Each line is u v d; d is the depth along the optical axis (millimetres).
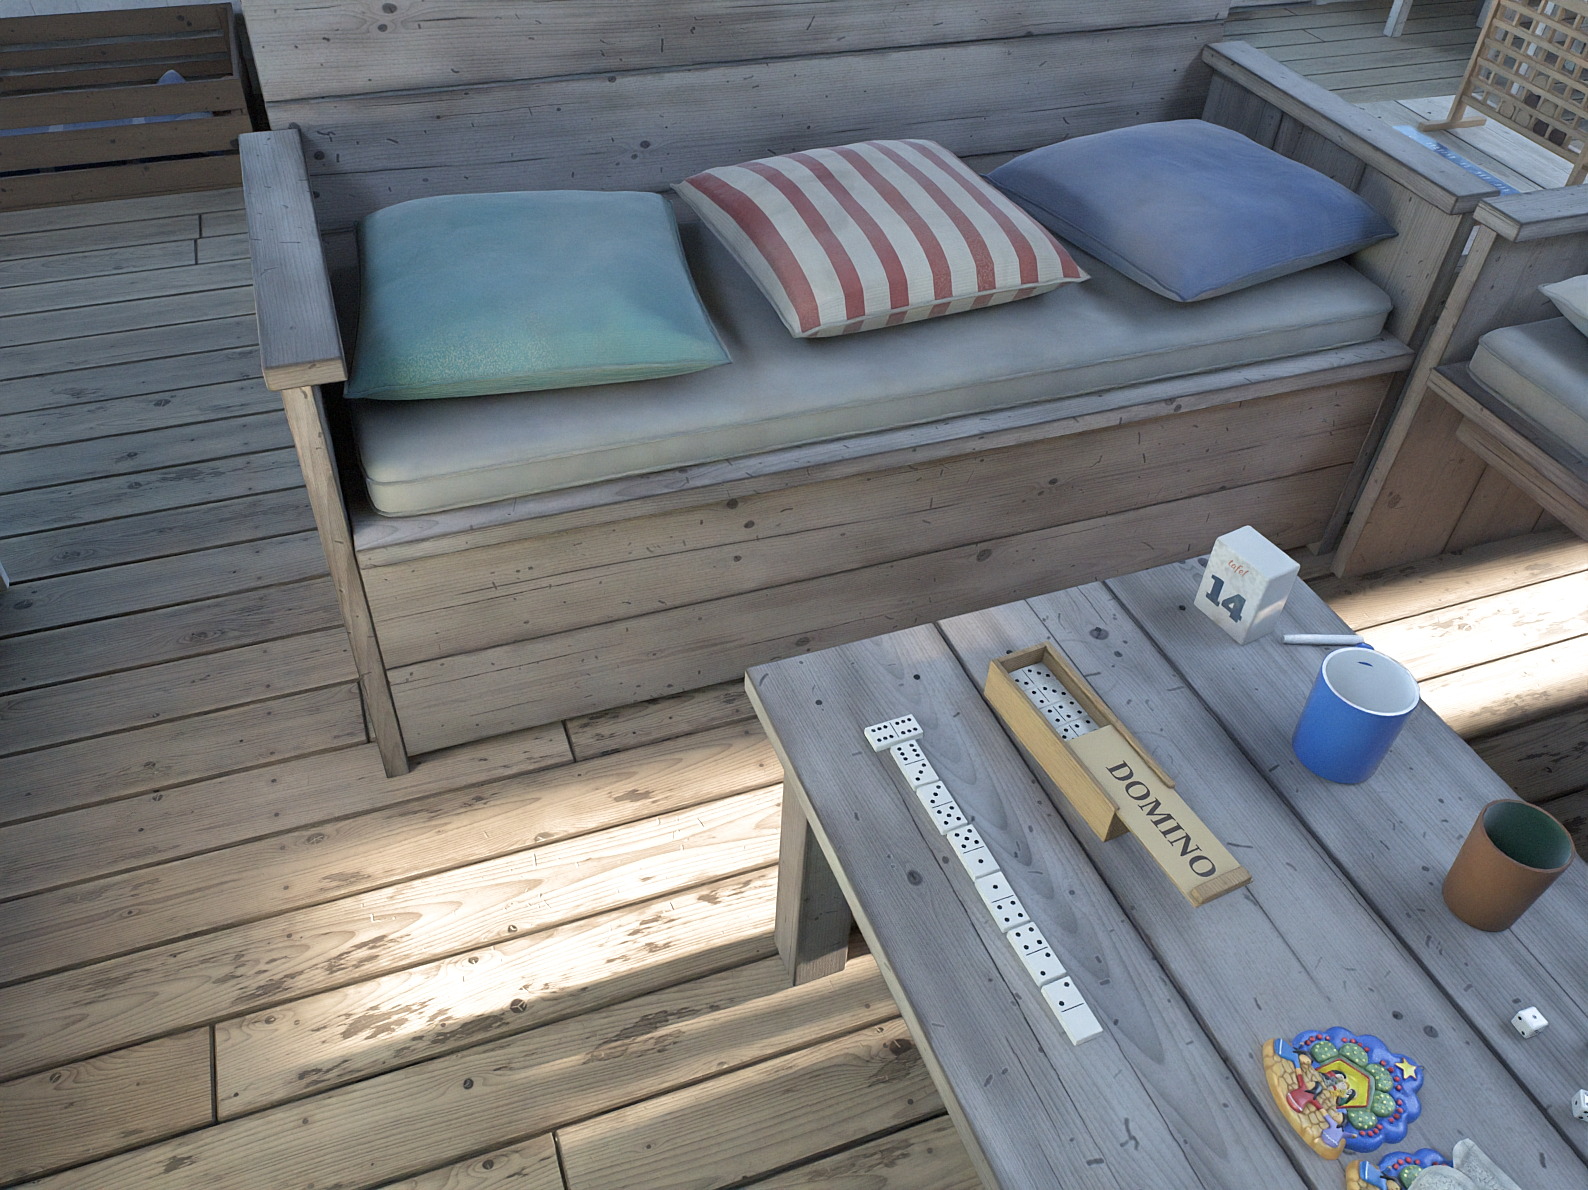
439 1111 1296
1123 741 1075
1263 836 1059
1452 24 4112
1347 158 1797
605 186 1787
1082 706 1126
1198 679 1195
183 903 1463
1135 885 1016
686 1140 1285
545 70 1654
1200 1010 936
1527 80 1957
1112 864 1031
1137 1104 880
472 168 1703
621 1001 1405
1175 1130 867
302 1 1501
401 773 1613
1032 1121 867
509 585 1474
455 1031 1362
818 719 1135
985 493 1660
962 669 1190
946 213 1588
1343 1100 879
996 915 981
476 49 1607
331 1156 1257
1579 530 1675
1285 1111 876
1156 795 1033
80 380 2246
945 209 1594
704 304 1623
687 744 1678
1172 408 1644
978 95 1902
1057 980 940
